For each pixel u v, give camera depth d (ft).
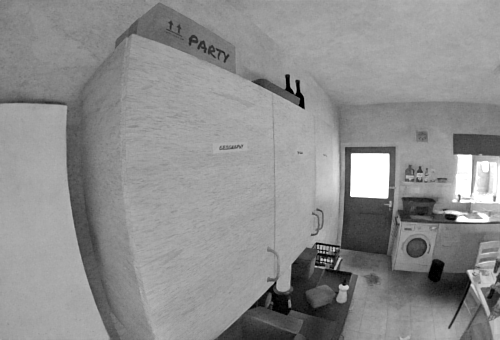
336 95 9.495
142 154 1.054
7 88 0.932
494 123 6.267
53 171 1.086
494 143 6.386
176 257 1.240
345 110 11.599
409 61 4.870
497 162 6.611
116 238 1.167
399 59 4.896
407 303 6.166
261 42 4.190
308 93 6.847
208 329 1.457
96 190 1.328
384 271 8.964
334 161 10.563
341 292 3.779
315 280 4.795
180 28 1.371
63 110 1.117
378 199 10.879
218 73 1.529
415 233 8.245
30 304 0.796
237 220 1.776
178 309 1.225
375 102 10.241
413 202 8.647
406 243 8.399
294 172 2.825
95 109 1.262
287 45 4.926
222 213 1.613
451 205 8.310
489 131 6.567
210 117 1.480
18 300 0.718
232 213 1.717
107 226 1.251
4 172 0.783
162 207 1.166
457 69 4.374
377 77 6.621
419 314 5.298
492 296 2.261
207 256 1.474
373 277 8.649
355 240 11.758
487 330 1.808
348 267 10.006
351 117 11.438
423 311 5.363
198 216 1.405
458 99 7.226
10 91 0.964
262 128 2.092
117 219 1.112
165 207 1.183
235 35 3.418
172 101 1.200
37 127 0.971
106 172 1.157
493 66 3.048
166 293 1.157
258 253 2.086
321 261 6.788
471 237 6.367
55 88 1.323
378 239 10.952
